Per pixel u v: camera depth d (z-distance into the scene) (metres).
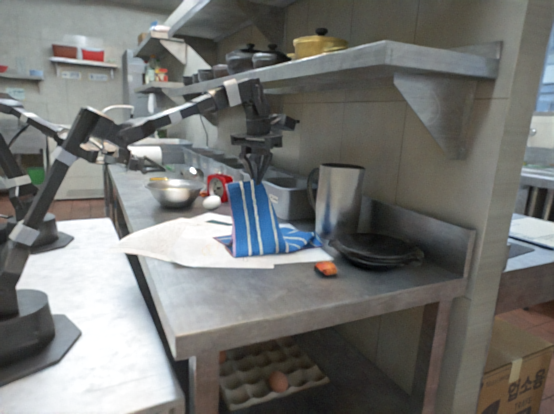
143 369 0.622
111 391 0.570
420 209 0.887
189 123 2.840
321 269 0.740
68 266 1.012
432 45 0.829
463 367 0.818
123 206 1.243
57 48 4.817
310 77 1.046
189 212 1.173
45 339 0.655
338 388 0.914
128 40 5.335
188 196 1.196
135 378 0.600
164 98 3.687
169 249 0.839
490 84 0.716
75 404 0.542
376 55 0.603
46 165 4.752
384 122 0.978
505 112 0.693
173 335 0.530
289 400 0.867
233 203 0.870
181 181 1.332
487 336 0.831
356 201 0.937
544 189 2.443
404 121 0.916
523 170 2.909
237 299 0.632
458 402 0.841
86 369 0.615
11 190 1.097
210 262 0.781
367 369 0.989
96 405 0.541
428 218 0.835
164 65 3.595
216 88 0.790
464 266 0.760
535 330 2.234
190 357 0.538
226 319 0.568
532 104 0.716
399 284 0.720
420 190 0.884
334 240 0.863
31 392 0.561
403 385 0.971
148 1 5.059
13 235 0.606
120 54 5.333
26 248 0.625
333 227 0.946
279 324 0.592
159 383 0.591
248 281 0.703
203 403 0.577
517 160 0.736
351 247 0.851
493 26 0.705
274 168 1.519
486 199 0.737
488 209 0.734
